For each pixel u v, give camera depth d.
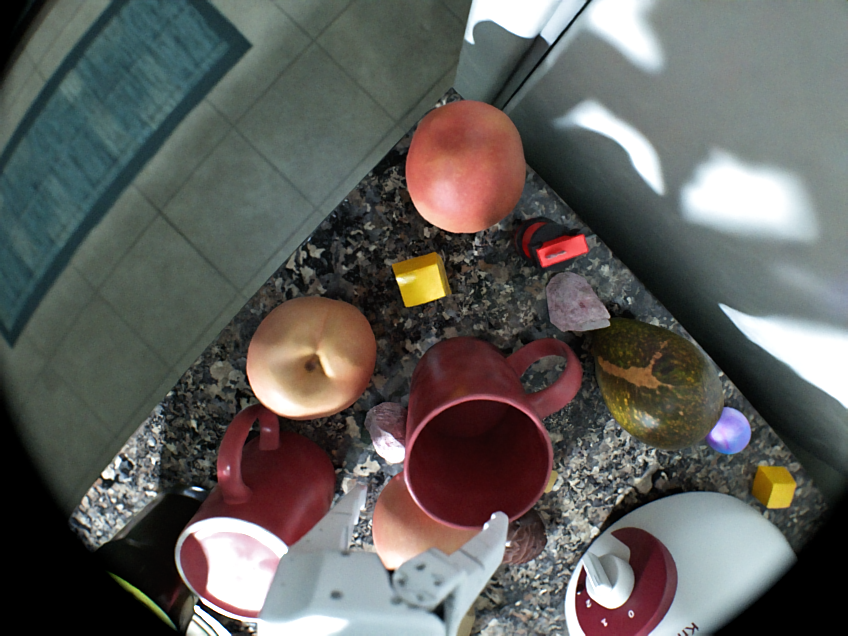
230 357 0.301
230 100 1.134
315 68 1.141
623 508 0.325
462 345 0.287
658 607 0.225
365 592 0.131
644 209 0.313
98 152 1.118
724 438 0.293
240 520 0.210
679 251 0.321
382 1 1.139
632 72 0.193
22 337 1.138
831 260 0.173
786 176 0.160
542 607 0.328
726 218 0.226
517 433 0.277
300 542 0.164
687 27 0.144
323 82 1.145
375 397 0.309
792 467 0.333
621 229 0.395
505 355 0.309
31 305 1.130
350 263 0.302
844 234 0.154
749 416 0.327
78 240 1.128
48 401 1.154
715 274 0.298
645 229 0.344
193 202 1.145
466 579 0.156
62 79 1.096
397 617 0.123
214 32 1.117
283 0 1.124
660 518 0.287
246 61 1.130
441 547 0.238
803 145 0.140
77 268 1.137
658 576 0.242
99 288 1.147
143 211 1.139
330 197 1.165
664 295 0.454
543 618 0.329
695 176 0.220
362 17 1.139
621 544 0.285
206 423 0.303
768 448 0.330
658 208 0.291
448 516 0.221
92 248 1.136
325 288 0.302
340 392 0.239
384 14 1.141
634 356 0.259
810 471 0.451
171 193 1.140
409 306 0.283
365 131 1.159
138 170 1.127
